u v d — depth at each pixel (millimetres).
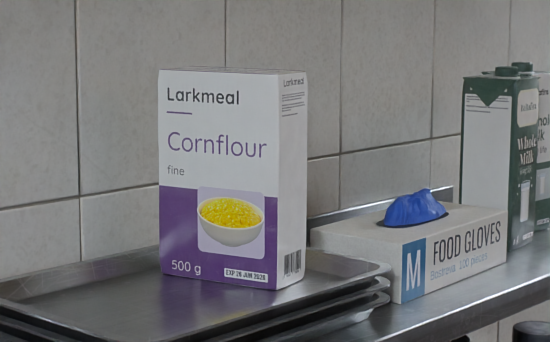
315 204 1331
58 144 1030
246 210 969
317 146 1321
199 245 999
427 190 1163
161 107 1000
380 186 1429
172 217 1010
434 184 1526
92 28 1045
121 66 1077
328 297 941
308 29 1285
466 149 1279
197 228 997
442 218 1157
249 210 968
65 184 1041
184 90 985
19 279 945
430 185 1520
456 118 1550
